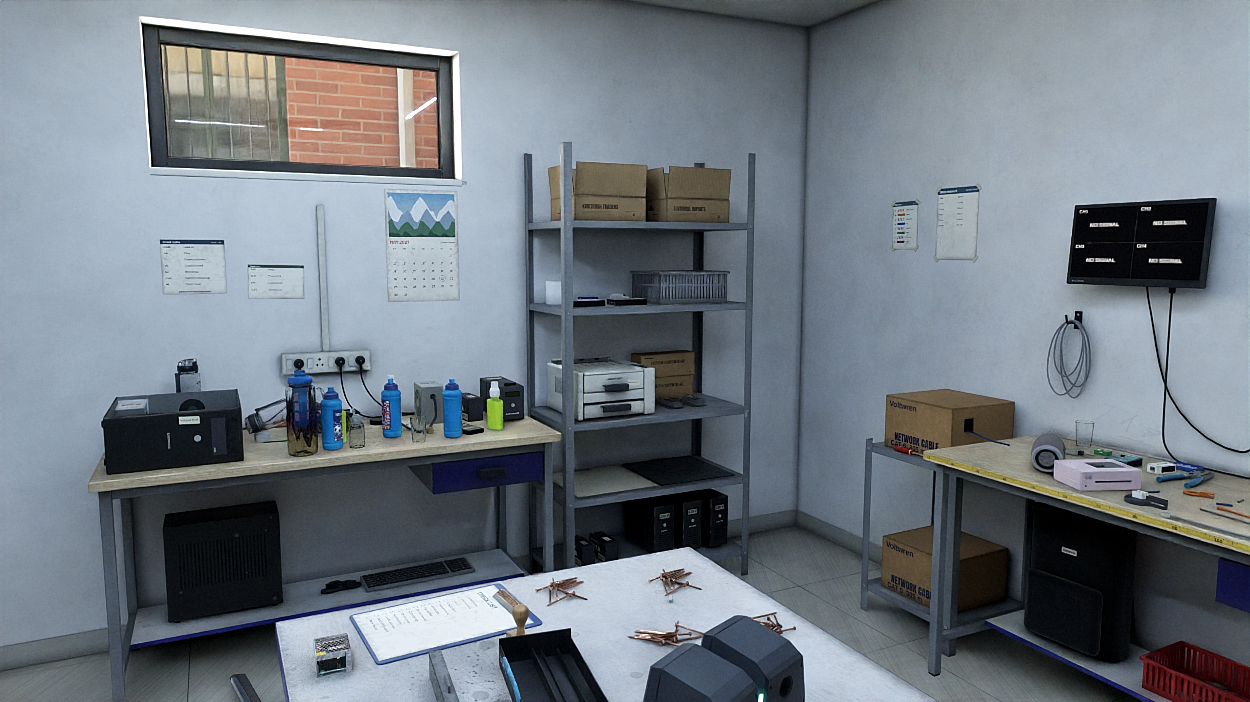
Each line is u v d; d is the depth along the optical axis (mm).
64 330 2939
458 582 3325
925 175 3570
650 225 3414
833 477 4204
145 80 3060
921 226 3603
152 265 3036
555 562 3643
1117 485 2375
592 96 3723
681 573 1858
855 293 3992
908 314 3696
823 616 3385
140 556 3117
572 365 3321
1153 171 2718
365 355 3368
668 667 1107
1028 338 3160
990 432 3120
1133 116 2767
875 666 1452
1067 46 2963
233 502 3239
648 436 4033
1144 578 2813
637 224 3388
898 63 3676
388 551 3527
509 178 3593
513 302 3659
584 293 3805
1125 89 2787
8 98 2804
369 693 1364
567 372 3315
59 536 2997
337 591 3237
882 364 3855
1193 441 2650
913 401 3184
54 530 2988
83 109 2897
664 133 3902
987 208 3296
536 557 3737
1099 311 2904
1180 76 2631
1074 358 2997
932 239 3552
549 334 3750
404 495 3533
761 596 1743
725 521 3829
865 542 3409
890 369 3811
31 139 2842
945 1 3432
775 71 4140
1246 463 2519
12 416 2898
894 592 3328
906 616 3387
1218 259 2559
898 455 3221
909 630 3263
